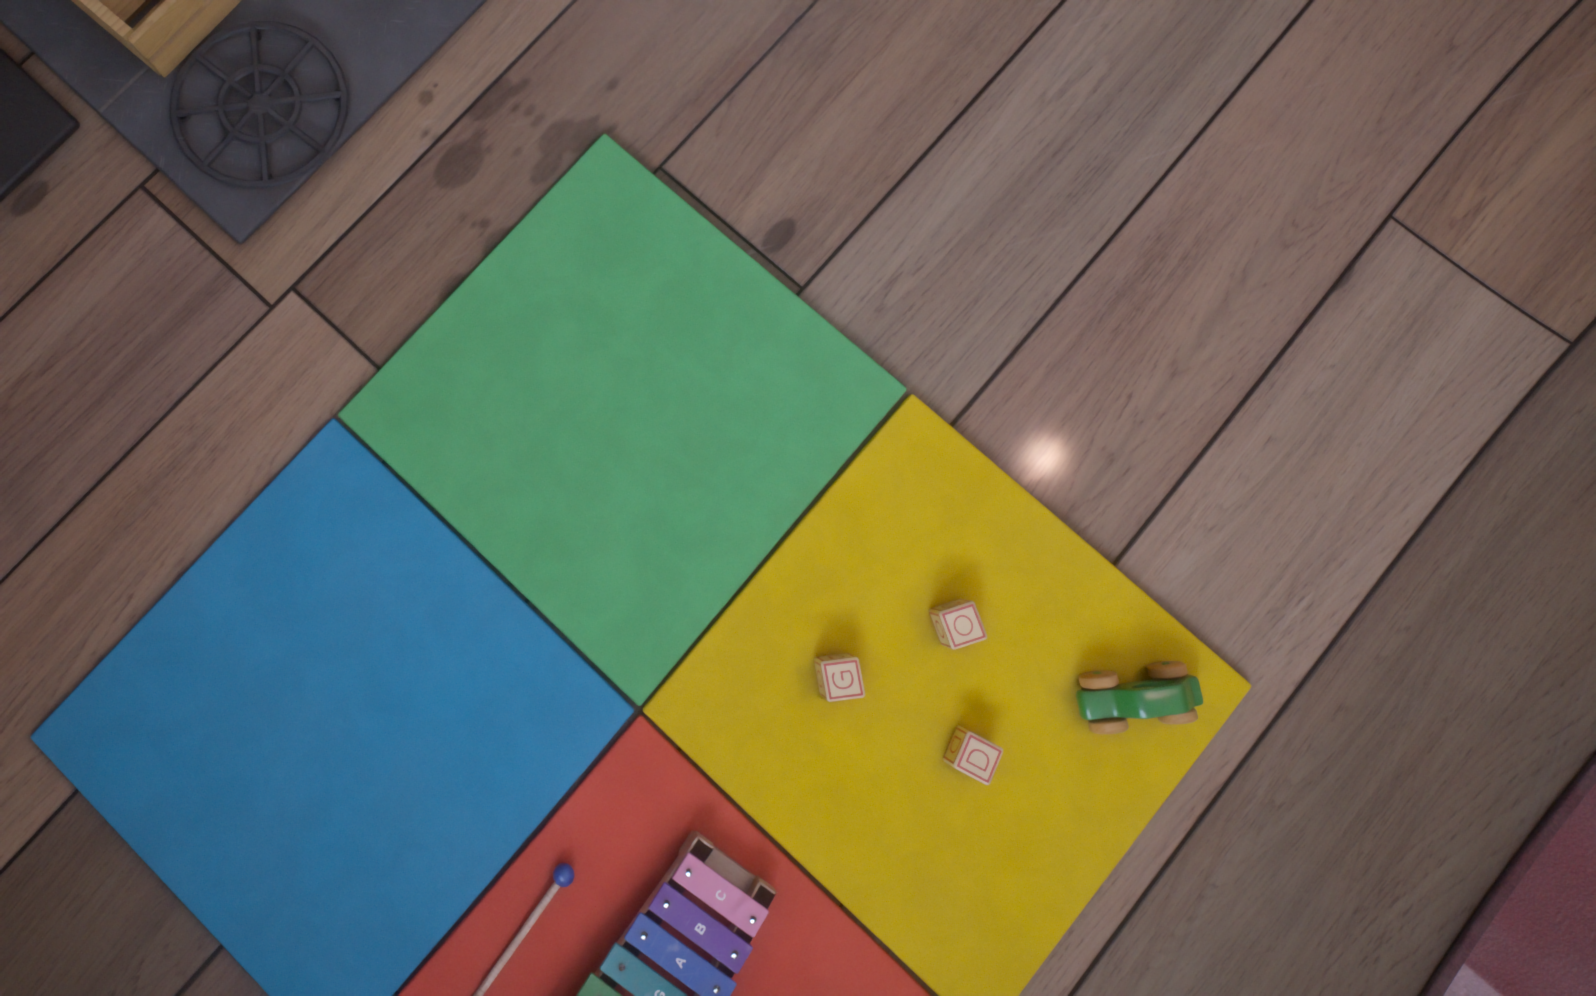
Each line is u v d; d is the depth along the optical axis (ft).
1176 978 3.427
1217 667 3.577
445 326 3.844
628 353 3.814
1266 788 3.533
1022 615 3.619
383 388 3.801
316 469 3.748
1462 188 3.931
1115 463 3.750
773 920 3.442
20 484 3.786
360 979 3.423
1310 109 4.000
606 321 3.839
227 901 3.474
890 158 3.985
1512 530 3.689
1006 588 3.637
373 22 4.087
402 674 3.607
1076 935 3.451
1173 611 3.647
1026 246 3.910
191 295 3.914
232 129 3.953
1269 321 3.843
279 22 4.045
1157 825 3.513
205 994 3.450
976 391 3.807
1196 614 3.644
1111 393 3.799
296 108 3.966
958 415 3.793
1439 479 3.723
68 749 3.574
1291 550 3.681
